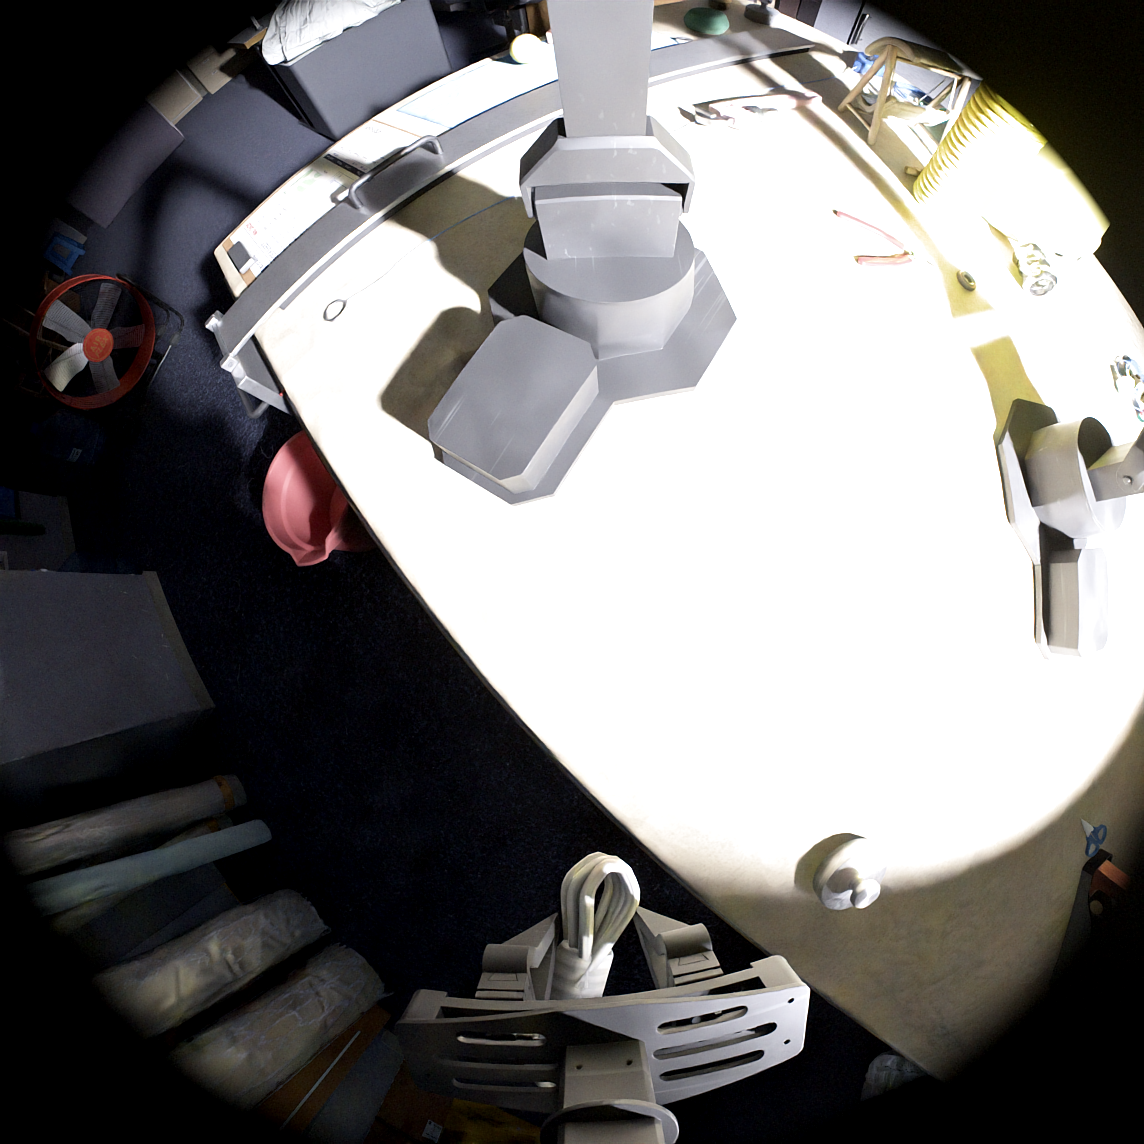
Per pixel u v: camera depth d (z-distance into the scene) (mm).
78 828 545
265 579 1251
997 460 288
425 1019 87
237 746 1254
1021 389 284
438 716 1179
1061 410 275
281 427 1266
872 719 298
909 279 301
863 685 300
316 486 1132
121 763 885
